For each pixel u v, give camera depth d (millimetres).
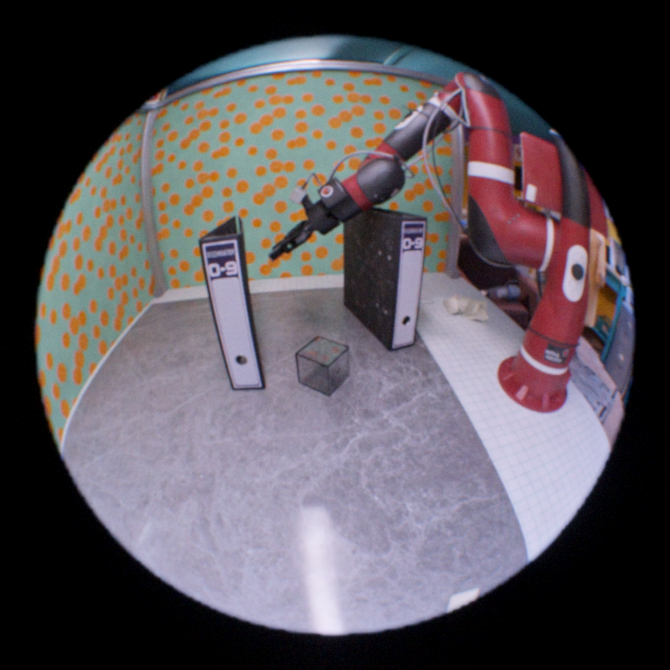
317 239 1091
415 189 1012
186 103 696
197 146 827
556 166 334
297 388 590
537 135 2219
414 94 785
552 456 385
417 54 1025
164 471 392
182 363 662
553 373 470
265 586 245
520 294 1878
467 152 3521
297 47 1028
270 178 945
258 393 577
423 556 283
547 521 266
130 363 656
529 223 444
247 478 403
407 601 217
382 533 323
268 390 585
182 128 766
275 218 1029
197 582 221
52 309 407
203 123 777
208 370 640
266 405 547
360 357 680
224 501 362
